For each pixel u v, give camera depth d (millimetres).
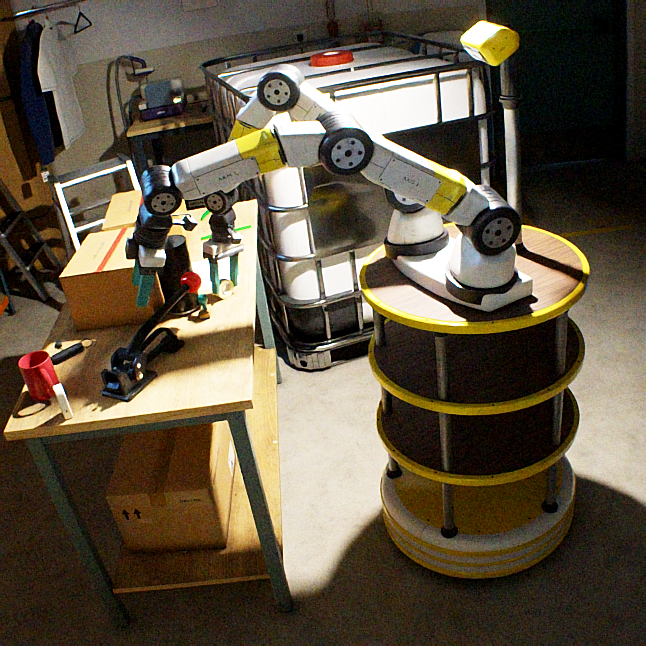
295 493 2478
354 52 3368
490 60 1538
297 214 2798
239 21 4286
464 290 1595
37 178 4333
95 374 1787
